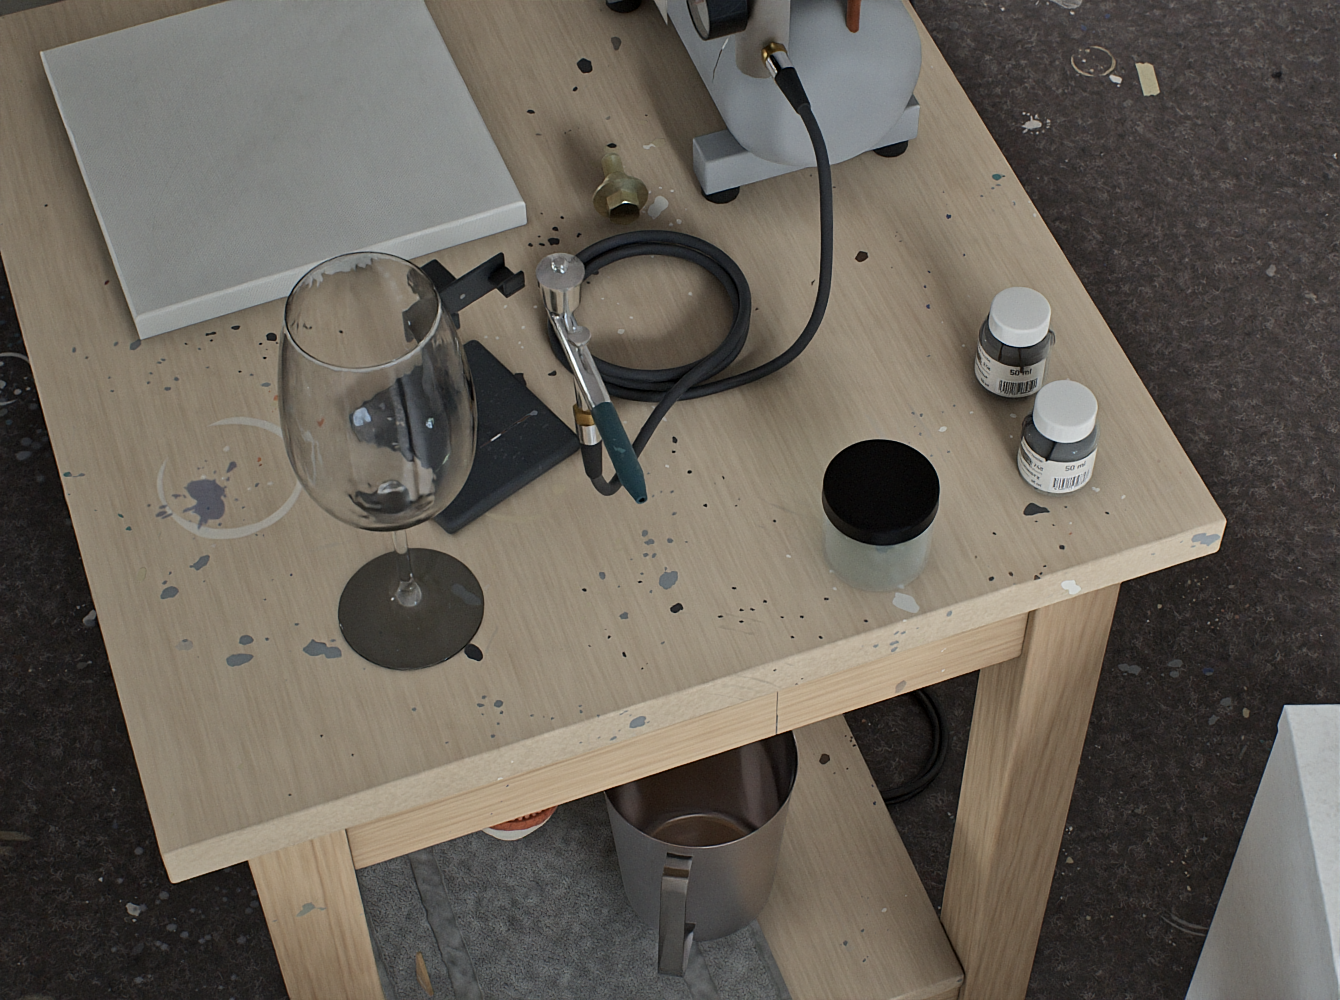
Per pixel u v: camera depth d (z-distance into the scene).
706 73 1.456
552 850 1.904
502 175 1.507
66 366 1.445
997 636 1.483
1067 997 2.160
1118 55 2.862
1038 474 1.371
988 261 1.490
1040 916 1.803
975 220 1.510
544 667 1.319
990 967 1.842
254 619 1.339
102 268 1.491
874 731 2.322
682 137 1.554
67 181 1.534
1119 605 2.406
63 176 1.536
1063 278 1.482
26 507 2.483
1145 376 2.577
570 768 1.424
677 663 1.320
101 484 1.394
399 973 1.843
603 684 1.313
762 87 1.414
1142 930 2.198
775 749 1.805
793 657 1.323
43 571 2.436
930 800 2.278
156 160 1.516
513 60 1.596
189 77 1.559
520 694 1.309
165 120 1.537
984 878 1.728
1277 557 2.439
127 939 2.198
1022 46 2.872
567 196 1.524
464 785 1.303
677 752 1.454
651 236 1.483
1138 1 2.917
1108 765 2.299
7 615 2.405
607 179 1.502
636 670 1.318
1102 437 1.410
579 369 1.261
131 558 1.363
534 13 1.622
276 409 1.425
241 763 1.285
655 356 1.447
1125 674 2.358
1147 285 2.652
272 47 1.575
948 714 2.333
